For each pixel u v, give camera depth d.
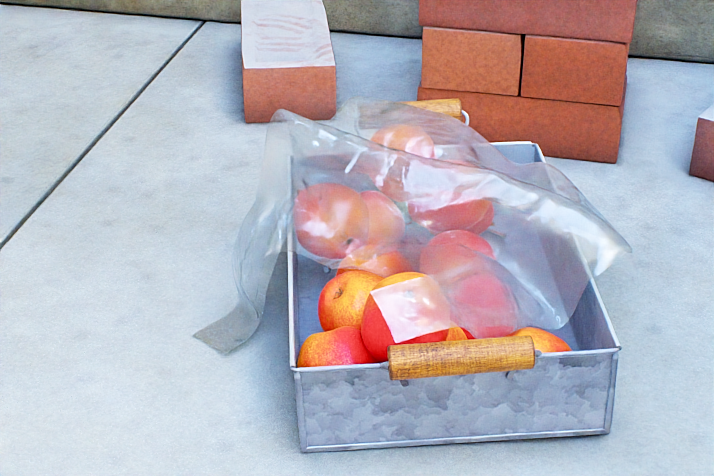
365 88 1.559
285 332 1.101
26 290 1.161
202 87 1.563
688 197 1.312
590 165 1.376
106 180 1.349
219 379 1.042
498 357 0.868
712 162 1.329
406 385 0.928
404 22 1.687
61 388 1.032
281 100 1.457
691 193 1.320
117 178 1.353
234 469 0.945
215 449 0.965
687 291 1.156
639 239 1.238
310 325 1.108
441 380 0.931
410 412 0.946
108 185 1.339
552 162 1.383
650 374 1.046
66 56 1.653
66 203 1.305
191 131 1.454
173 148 1.416
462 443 0.970
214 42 1.694
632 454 0.958
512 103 1.368
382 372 0.923
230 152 1.406
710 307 1.133
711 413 1.001
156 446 0.968
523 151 1.226
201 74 1.599
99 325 1.111
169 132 1.452
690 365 1.057
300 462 0.952
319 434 0.953
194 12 1.754
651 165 1.375
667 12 1.594
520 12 1.309
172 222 1.270
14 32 1.729
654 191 1.324
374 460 0.953
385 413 0.945
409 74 1.597
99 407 1.010
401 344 0.879
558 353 0.920
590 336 1.020
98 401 1.017
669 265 1.195
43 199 1.323
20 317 1.123
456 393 0.939
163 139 1.436
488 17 1.320
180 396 1.022
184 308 1.134
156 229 1.258
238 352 1.075
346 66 1.620
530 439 0.974
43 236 1.247
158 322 1.115
